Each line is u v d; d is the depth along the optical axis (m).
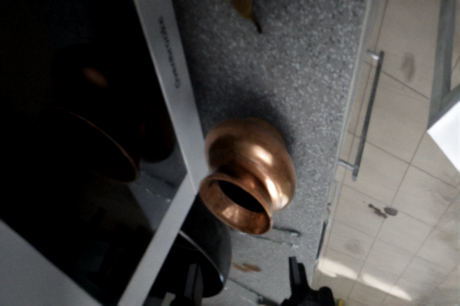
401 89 1.329
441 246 2.132
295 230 0.569
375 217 2.018
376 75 0.702
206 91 0.374
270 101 0.369
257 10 0.295
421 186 1.738
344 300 3.100
